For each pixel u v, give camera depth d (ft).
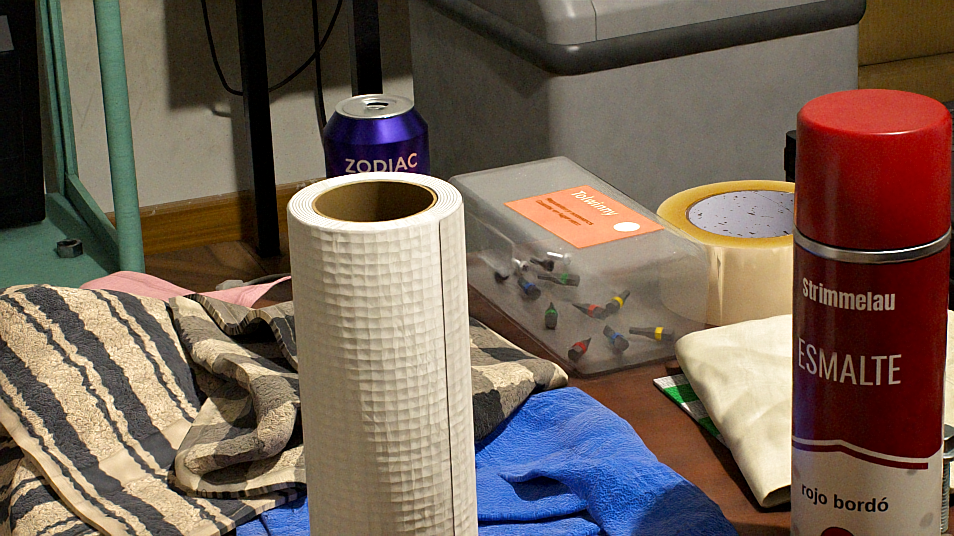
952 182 4.666
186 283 11.423
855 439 3.430
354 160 4.480
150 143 11.643
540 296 4.680
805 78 7.992
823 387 3.428
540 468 3.798
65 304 4.111
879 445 3.428
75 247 10.542
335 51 11.829
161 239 11.785
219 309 4.196
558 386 4.149
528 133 7.865
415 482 3.124
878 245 3.318
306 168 11.979
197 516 3.821
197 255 11.758
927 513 3.502
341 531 3.164
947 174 3.340
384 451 3.101
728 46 7.815
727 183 4.764
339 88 11.901
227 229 11.892
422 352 3.066
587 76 7.632
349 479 3.127
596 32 7.598
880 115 3.341
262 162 11.513
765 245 4.446
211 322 4.188
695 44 7.741
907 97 3.408
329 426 3.115
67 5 11.273
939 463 3.501
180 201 11.786
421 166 4.527
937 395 3.448
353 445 3.106
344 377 3.073
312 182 11.988
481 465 3.929
